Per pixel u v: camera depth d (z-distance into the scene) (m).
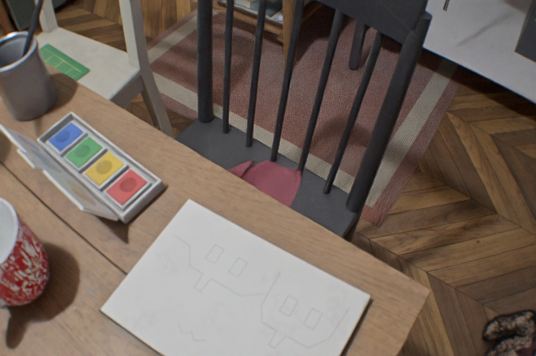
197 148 0.883
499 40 1.497
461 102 1.614
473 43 1.474
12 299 0.357
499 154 1.466
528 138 1.515
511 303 1.144
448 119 1.558
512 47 1.477
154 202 0.463
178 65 1.702
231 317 0.380
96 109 0.543
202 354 0.360
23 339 0.369
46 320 0.382
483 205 1.343
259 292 0.394
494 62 1.415
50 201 0.461
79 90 0.564
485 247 1.253
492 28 1.542
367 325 0.388
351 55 1.639
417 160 1.439
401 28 0.528
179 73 1.674
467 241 1.267
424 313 1.139
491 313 1.130
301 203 0.810
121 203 0.446
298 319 0.380
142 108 1.573
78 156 0.481
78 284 0.406
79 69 1.023
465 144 1.489
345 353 0.373
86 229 0.442
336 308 0.386
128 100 1.051
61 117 0.536
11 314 0.383
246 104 1.577
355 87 1.636
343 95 1.610
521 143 1.500
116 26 1.880
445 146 1.483
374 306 0.398
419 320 1.127
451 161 1.444
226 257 0.414
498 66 1.403
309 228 0.447
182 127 1.519
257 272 0.406
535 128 1.547
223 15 1.906
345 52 1.758
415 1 0.486
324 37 1.815
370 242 1.268
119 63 1.037
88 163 0.479
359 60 1.662
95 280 0.410
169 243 0.422
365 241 1.269
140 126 0.525
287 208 0.460
